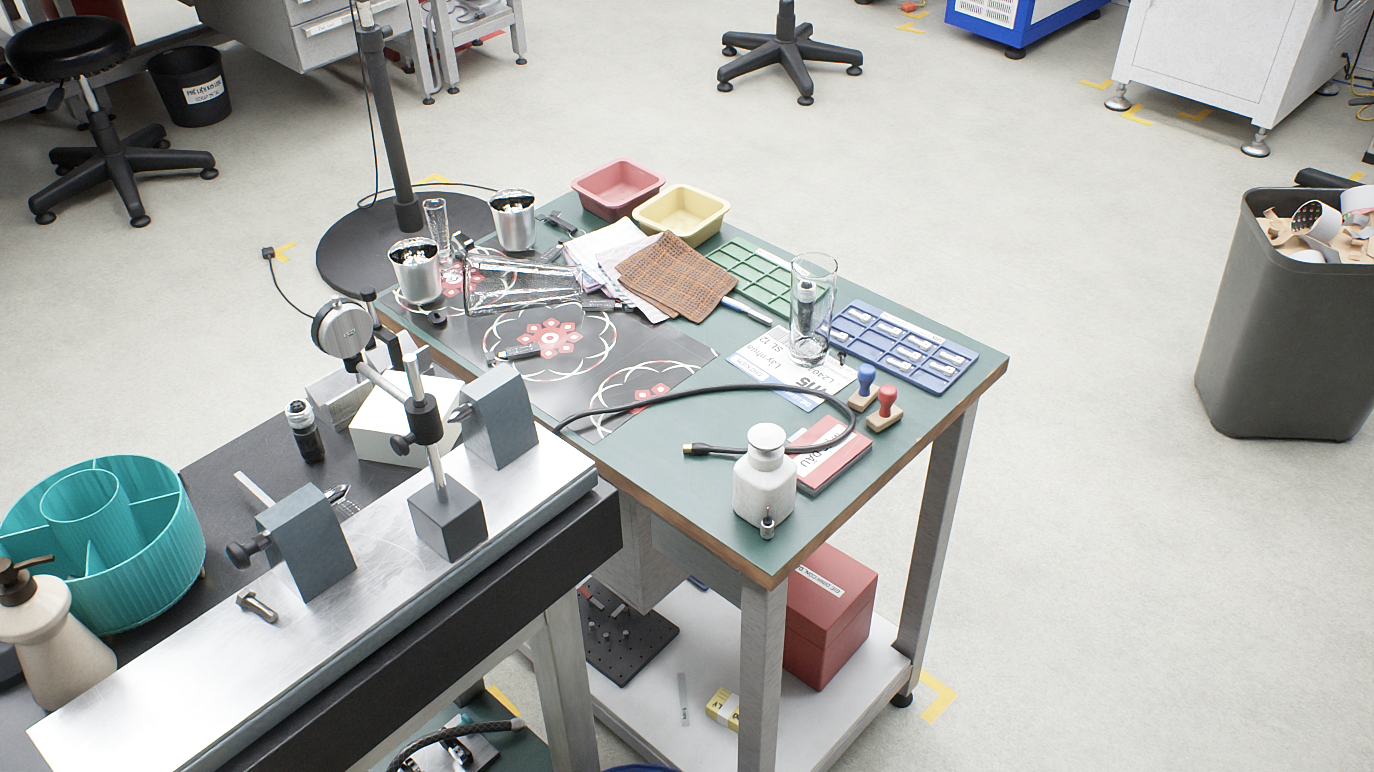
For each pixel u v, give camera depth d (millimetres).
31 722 990
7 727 986
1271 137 3489
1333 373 2284
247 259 3082
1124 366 2644
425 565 1069
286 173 3449
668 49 4101
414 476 1162
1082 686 1968
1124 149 3451
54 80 3003
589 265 1579
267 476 1223
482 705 1732
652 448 1316
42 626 922
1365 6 3485
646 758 1759
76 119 3667
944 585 2149
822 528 1213
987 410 2535
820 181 3341
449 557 1063
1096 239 3066
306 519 1004
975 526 2264
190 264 3069
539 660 1364
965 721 1920
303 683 976
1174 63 3433
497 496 1137
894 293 2892
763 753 1465
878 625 1886
